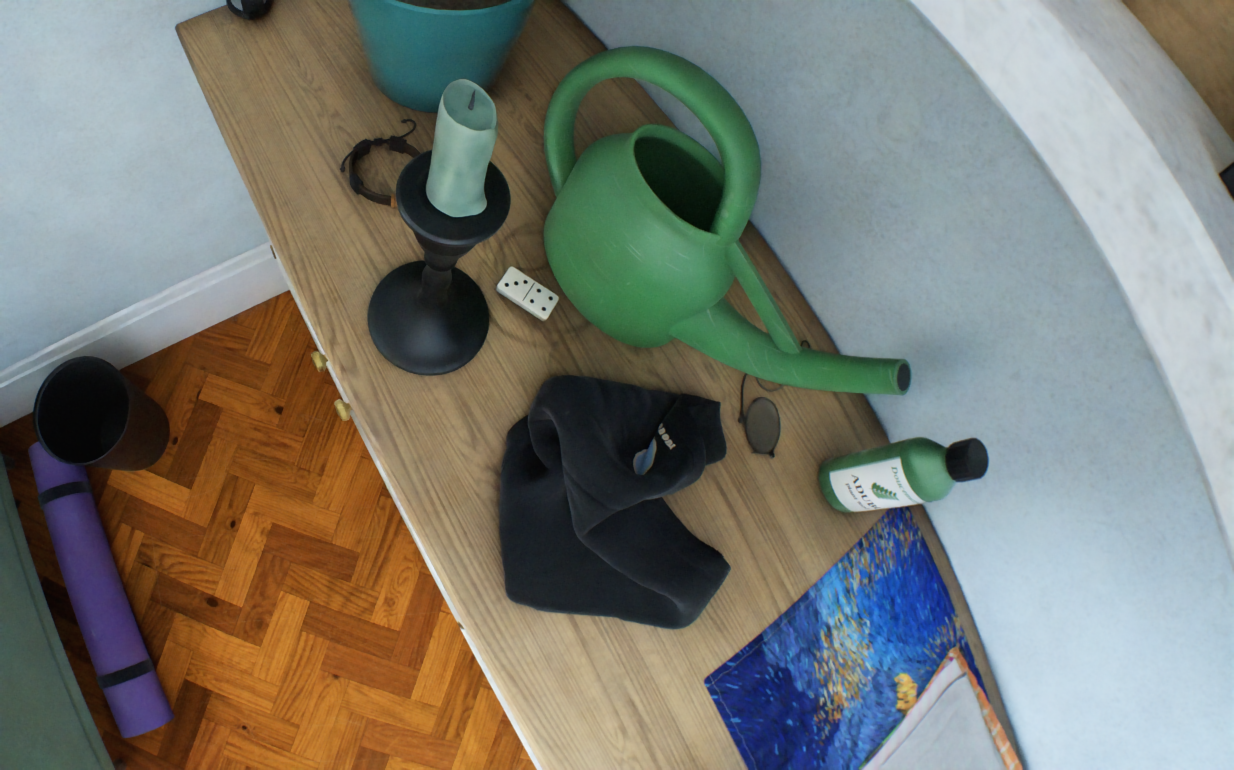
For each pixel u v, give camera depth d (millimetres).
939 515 363
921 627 333
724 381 426
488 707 958
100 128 665
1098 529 210
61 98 595
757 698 330
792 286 457
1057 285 223
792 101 386
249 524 1100
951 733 282
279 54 560
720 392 423
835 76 338
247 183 502
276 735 941
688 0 436
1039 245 230
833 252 407
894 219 338
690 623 350
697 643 351
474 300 446
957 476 258
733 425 412
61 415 1020
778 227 458
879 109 314
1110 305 189
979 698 290
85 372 1027
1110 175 69
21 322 919
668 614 356
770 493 390
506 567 369
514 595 363
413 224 278
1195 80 70
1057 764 226
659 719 332
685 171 384
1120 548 192
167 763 912
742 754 314
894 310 365
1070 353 223
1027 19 76
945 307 316
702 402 411
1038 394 253
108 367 1004
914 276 336
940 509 361
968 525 332
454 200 267
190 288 1089
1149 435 171
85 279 915
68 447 1003
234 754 924
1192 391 57
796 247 446
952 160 274
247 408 1190
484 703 961
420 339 425
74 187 727
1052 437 245
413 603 1040
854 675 327
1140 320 69
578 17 587
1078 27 71
